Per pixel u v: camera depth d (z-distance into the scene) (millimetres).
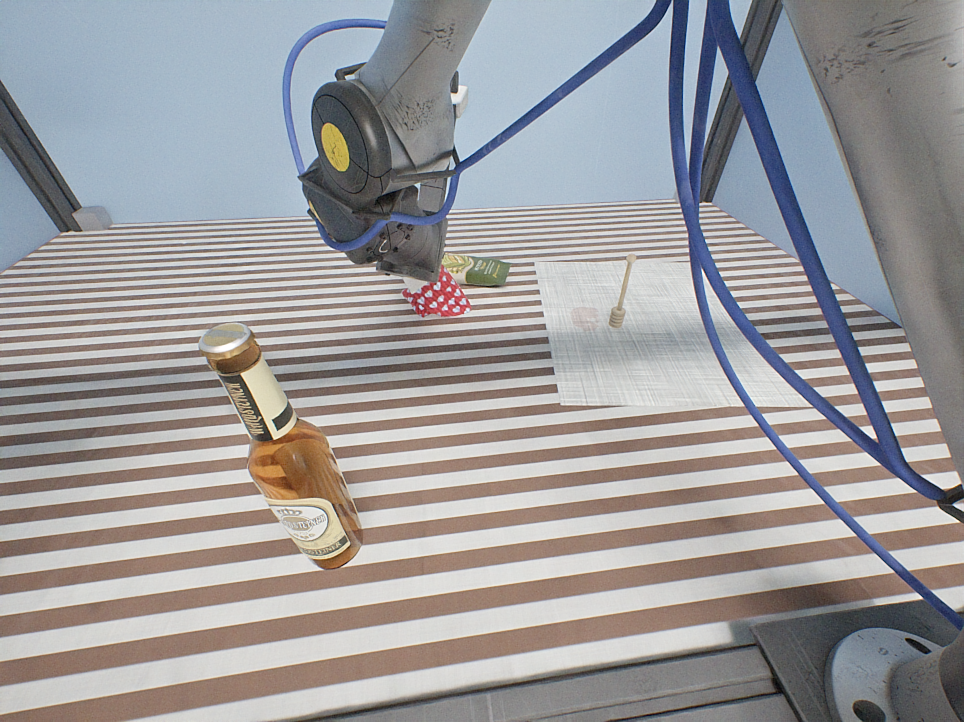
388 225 309
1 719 276
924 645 256
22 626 315
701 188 960
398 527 374
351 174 258
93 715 277
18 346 566
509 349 567
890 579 343
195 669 295
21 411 478
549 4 741
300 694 284
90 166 806
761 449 441
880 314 634
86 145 784
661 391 504
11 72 707
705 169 940
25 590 334
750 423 468
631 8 761
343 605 325
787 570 348
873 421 173
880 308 637
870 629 266
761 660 266
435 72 218
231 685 288
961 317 126
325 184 301
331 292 676
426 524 376
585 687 255
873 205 131
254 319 617
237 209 890
